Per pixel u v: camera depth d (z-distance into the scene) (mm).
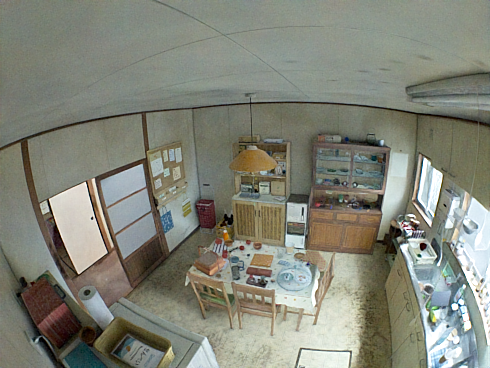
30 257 1142
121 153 2446
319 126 3270
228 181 4122
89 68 338
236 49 448
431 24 141
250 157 1794
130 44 292
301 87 1286
